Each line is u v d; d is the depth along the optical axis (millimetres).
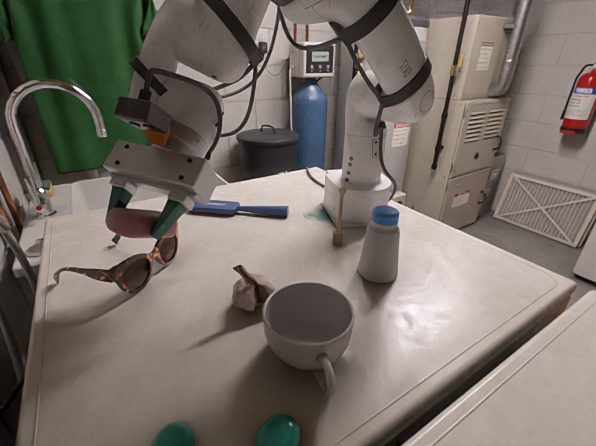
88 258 545
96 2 1066
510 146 2755
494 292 470
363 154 610
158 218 392
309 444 285
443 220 2481
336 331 381
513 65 2103
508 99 2319
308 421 303
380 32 406
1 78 1363
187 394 326
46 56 1059
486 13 2047
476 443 286
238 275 504
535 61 2470
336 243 579
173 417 305
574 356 370
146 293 465
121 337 392
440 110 2252
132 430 295
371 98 542
